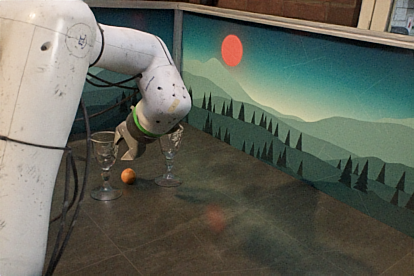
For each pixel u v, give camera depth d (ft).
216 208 4.138
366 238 3.832
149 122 3.133
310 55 4.443
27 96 1.558
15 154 1.580
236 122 5.602
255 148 5.397
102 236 3.553
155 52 3.029
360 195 4.267
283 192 4.571
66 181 1.764
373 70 3.905
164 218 3.894
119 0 5.403
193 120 6.396
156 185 4.501
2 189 1.584
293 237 3.757
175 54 6.290
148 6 5.703
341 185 4.432
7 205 1.590
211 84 5.881
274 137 5.089
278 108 4.949
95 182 4.461
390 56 3.750
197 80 6.126
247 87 5.307
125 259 3.288
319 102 4.461
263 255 3.472
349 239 3.795
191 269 3.234
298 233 3.825
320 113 4.477
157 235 3.628
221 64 5.629
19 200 1.609
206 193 4.416
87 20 1.634
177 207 4.100
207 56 5.837
